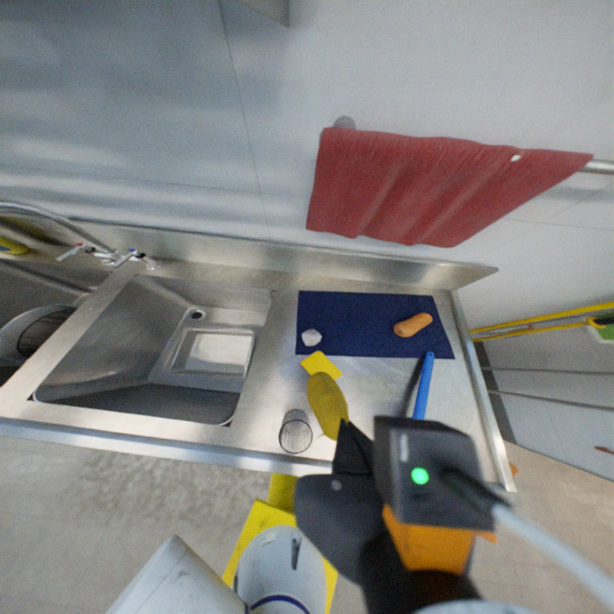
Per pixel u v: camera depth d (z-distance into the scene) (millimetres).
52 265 614
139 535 863
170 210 443
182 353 734
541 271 499
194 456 362
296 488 115
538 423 980
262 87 222
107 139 302
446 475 74
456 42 177
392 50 185
